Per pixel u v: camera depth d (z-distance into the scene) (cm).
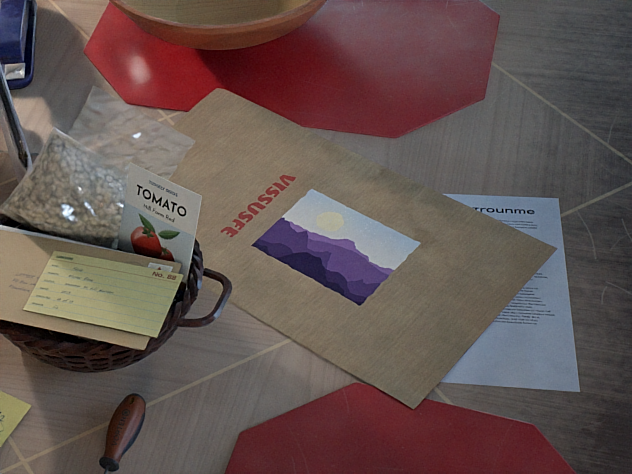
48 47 157.2
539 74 142.2
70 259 119.8
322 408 113.2
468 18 150.6
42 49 157.1
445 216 128.2
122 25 158.2
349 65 147.1
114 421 112.4
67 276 118.2
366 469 108.2
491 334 117.0
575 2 150.6
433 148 135.7
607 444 107.3
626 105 136.8
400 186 132.1
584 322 116.7
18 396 118.8
